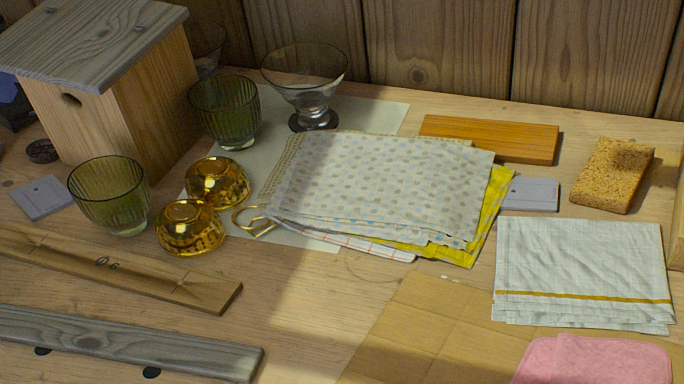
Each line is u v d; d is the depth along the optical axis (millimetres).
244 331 1016
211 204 1130
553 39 1154
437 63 1240
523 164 1166
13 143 1263
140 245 1116
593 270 1036
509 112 1236
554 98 1235
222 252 1099
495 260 1061
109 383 982
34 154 1231
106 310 1050
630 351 949
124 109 1072
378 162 1139
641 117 1221
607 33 1124
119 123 1089
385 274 1058
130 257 1088
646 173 1140
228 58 1346
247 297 1049
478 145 1174
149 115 1120
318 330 1010
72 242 1112
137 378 984
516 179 1138
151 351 989
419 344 983
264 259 1087
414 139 1156
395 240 1067
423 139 1156
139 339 1001
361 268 1067
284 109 1272
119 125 1092
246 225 1126
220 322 1027
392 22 1202
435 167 1126
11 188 1201
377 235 1073
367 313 1022
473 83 1252
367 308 1026
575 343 959
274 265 1079
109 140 1130
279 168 1157
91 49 1040
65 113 1120
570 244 1065
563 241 1068
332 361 981
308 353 990
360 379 958
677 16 1100
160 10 1085
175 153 1201
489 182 1131
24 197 1177
